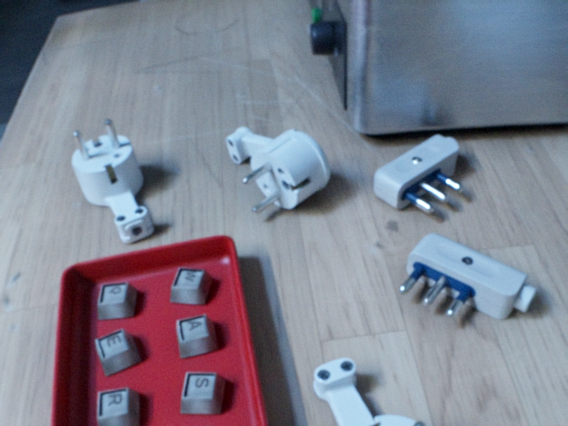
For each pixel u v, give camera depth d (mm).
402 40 294
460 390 254
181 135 366
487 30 294
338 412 239
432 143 326
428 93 325
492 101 335
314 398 252
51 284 293
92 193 318
